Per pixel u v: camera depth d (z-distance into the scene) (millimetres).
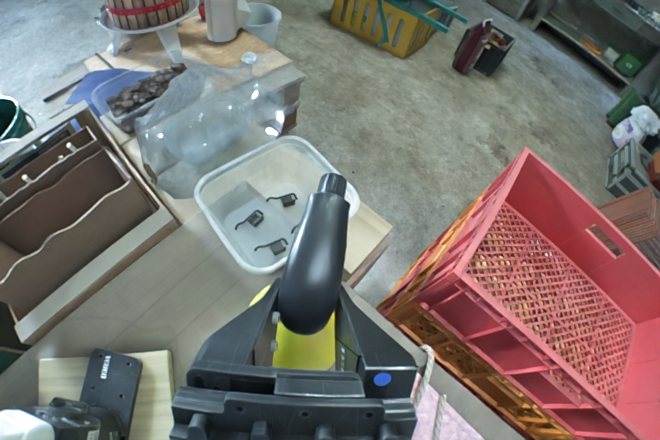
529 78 2101
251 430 84
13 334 340
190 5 996
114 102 531
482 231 462
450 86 1756
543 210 648
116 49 1017
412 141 1430
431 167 1367
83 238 355
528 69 2191
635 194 1089
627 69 2461
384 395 105
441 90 1710
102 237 386
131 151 534
